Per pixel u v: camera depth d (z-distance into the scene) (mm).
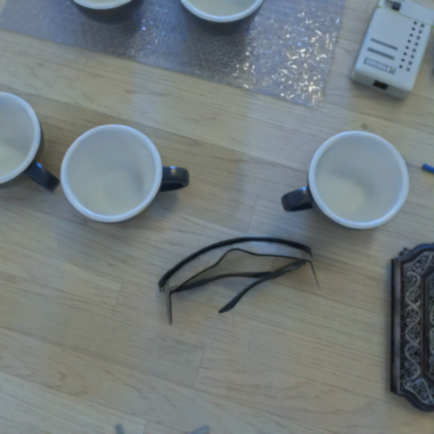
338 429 512
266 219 554
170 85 583
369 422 513
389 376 522
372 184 547
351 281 541
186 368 524
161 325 532
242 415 515
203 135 572
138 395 519
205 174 563
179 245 548
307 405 517
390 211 492
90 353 526
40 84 584
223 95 581
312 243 549
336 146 521
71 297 537
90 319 533
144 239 549
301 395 519
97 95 581
